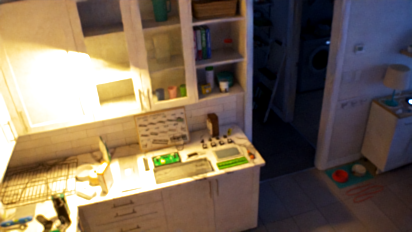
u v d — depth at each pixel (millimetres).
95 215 2388
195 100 2487
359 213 3188
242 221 2929
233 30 2582
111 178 2393
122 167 2582
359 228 3023
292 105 4646
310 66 5288
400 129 3310
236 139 2876
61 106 2201
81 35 2014
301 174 3771
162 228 2658
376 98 3533
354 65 3220
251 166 2555
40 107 2158
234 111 3044
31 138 2572
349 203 3319
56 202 1958
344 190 3492
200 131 3018
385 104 3406
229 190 2686
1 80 1985
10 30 1872
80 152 2769
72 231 2037
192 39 2249
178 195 2545
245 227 2971
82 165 2647
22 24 1879
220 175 2503
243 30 2377
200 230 2820
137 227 2529
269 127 4691
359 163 3868
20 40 1919
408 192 3381
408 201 3267
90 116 2292
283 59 4329
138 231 2608
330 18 6026
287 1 4042
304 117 4883
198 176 2470
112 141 2813
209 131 2930
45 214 2171
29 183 2464
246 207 2852
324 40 5176
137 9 2043
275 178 3734
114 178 2490
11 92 2040
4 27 1853
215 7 2246
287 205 3360
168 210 2579
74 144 2717
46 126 2226
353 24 2981
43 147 2642
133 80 2263
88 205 2271
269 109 4704
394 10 3046
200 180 2467
